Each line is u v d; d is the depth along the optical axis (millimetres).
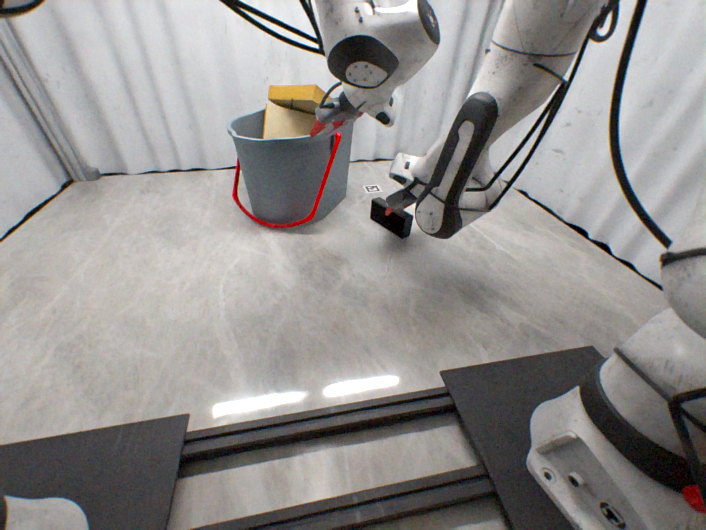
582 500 345
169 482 363
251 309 630
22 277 697
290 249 797
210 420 454
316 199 812
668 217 684
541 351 559
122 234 841
